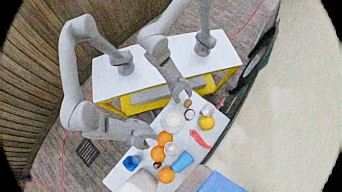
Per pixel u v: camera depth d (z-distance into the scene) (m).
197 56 0.725
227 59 0.724
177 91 0.492
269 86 0.439
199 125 0.621
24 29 0.419
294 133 0.183
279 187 0.134
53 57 0.813
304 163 0.116
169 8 0.280
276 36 0.663
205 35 0.564
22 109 0.683
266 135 0.281
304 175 0.102
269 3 2.073
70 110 0.212
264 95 0.441
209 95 1.324
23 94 0.654
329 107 0.112
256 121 0.384
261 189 0.169
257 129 0.346
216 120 0.629
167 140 0.532
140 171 0.494
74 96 0.220
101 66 0.704
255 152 0.278
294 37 0.381
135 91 0.670
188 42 0.757
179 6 0.275
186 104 0.607
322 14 0.167
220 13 1.752
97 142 1.158
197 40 0.663
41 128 1.011
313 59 0.207
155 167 0.522
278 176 0.155
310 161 0.106
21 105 0.664
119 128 0.343
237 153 0.362
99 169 1.072
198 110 0.644
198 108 0.647
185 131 0.612
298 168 0.123
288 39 0.444
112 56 0.487
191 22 1.652
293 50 0.353
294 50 0.345
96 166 1.080
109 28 1.184
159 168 0.557
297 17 0.402
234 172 0.299
